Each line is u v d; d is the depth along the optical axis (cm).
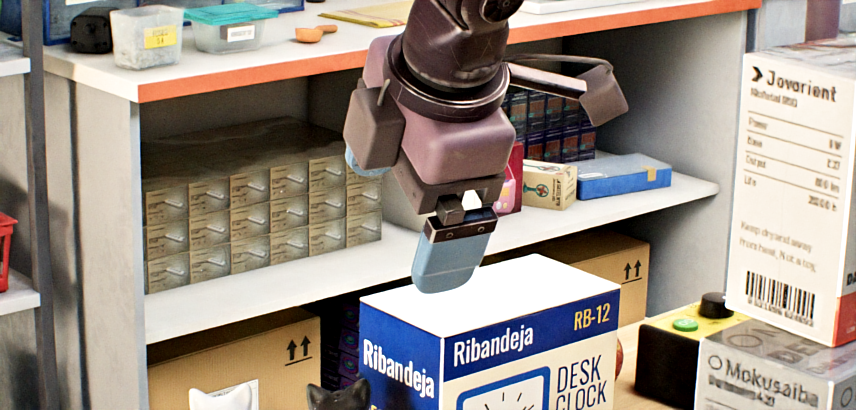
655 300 375.2
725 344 69.1
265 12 265.6
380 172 103.9
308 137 312.7
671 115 362.2
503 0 86.2
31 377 290.0
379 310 103.5
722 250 357.7
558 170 335.3
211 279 288.7
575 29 304.5
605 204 338.7
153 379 281.5
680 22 355.6
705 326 126.3
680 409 125.1
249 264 293.3
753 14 347.4
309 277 291.4
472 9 86.1
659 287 373.6
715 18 348.1
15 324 291.2
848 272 67.8
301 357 304.5
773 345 69.1
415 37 89.5
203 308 274.9
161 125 314.6
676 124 361.6
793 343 69.3
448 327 100.3
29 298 260.6
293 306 309.9
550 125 358.9
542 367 105.3
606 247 361.5
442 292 106.3
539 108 355.3
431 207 93.0
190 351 286.8
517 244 316.3
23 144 276.7
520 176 329.8
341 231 305.6
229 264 290.4
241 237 290.8
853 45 73.0
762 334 70.3
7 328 294.1
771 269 70.5
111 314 262.9
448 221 92.7
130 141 249.3
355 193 305.7
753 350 68.5
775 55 69.8
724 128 351.5
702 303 128.4
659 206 342.6
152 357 283.8
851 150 66.1
